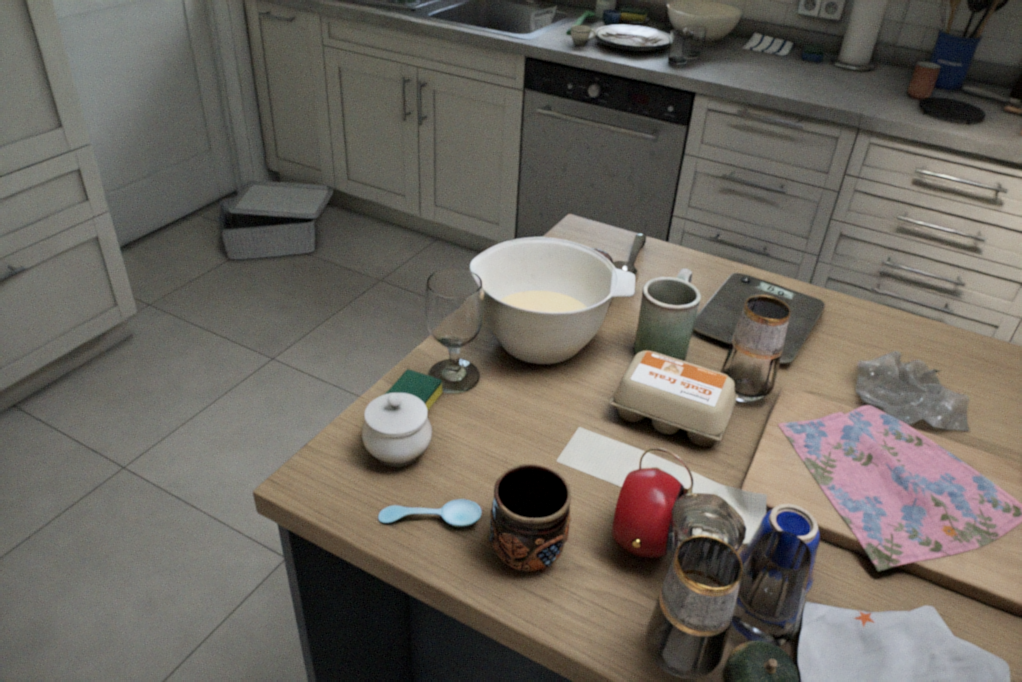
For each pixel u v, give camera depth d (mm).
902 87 2432
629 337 1253
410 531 912
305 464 990
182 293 2914
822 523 924
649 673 780
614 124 2617
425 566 873
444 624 1406
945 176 2154
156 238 3237
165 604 1840
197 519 2052
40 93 2074
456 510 936
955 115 2189
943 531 921
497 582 860
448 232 3308
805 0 2648
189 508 2081
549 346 1118
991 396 1175
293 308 2871
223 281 2995
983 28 2353
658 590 862
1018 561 891
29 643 1739
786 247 2536
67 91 2130
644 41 2618
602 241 1510
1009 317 2296
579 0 3054
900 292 2419
